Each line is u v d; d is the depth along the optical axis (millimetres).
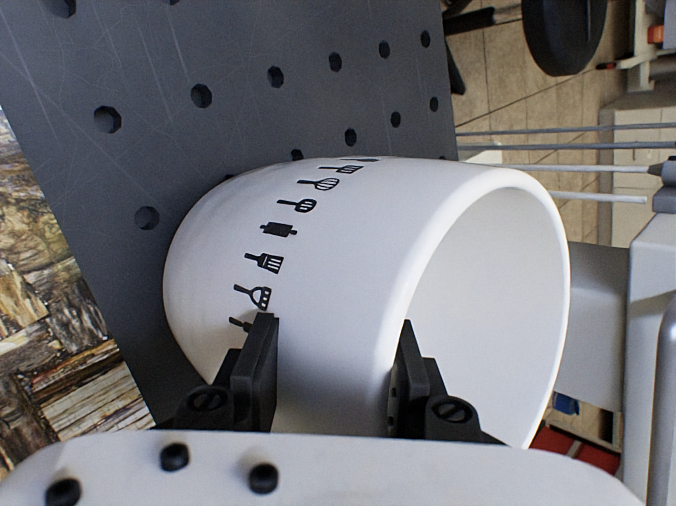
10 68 189
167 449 68
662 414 428
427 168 158
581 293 513
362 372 125
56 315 212
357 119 325
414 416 113
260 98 270
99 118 224
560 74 1110
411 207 138
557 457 74
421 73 365
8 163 192
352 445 74
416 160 171
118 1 212
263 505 62
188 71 239
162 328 249
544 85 2103
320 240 148
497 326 233
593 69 2461
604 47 2516
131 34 218
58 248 209
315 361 136
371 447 73
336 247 142
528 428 202
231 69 255
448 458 72
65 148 206
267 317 144
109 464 68
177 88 236
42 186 202
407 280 125
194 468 68
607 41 2533
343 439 75
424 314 266
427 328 263
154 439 73
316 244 148
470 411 108
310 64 290
